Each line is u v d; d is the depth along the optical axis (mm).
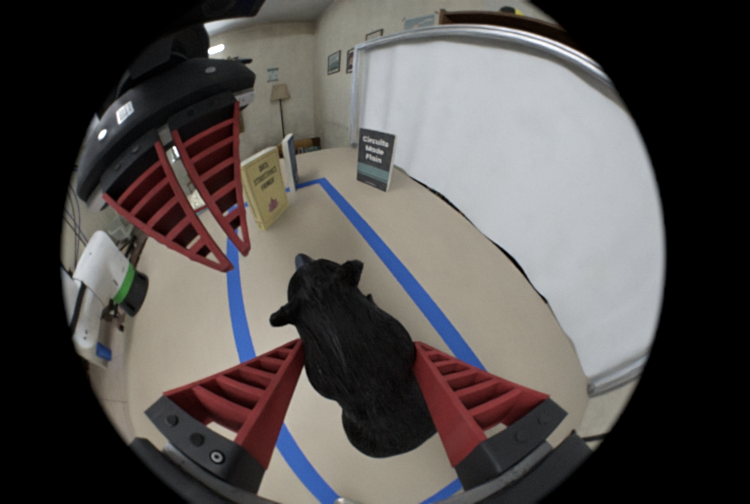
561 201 214
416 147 560
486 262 381
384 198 519
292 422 157
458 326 274
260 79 1324
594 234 138
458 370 59
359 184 568
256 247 359
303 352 79
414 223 451
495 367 215
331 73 1269
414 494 70
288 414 165
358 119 1341
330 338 62
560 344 213
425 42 244
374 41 331
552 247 269
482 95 260
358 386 56
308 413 171
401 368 63
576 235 190
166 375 126
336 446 140
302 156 755
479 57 175
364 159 507
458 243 416
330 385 58
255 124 1864
